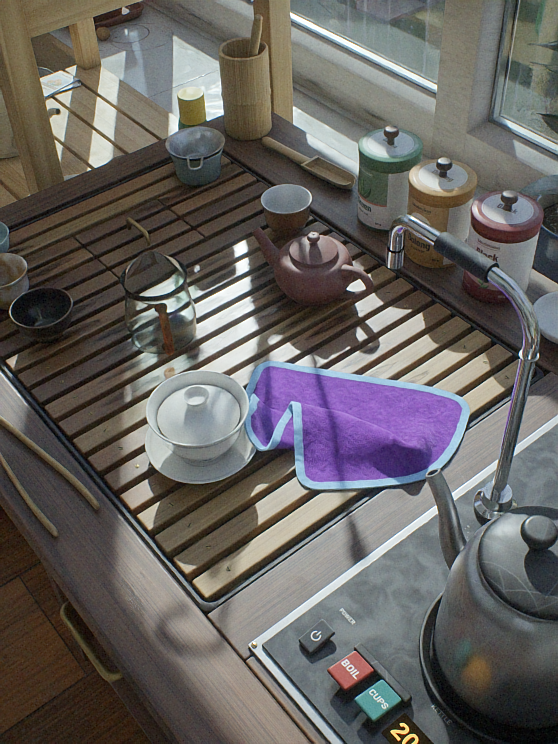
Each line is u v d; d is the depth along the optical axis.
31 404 0.908
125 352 0.951
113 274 1.053
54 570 0.767
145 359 0.942
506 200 0.920
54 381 0.924
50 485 0.828
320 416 0.849
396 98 1.739
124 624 0.725
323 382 0.906
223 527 0.789
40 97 1.177
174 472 0.819
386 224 1.072
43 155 1.228
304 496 0.812
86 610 0.736
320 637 0.696
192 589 0.750
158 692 0.683
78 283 1.042
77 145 1.745
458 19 1.521
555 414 0.868
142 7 2.226
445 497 0.651
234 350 0.948
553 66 1.287
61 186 1.177
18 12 1.096
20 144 1.221
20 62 1.133
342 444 0.833
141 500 0.813
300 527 0.787
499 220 0.922
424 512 0.792
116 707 1.173
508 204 0.922
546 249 1.352
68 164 1.698
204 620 0.725
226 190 1.159
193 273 1.041
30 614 1.274
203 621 0.724
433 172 0.988
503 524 0.607
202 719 0.667
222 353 0.953
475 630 0.595
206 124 1.277
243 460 0.824
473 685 0.624
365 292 0.960
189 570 0.760
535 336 0.636
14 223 1.123
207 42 2.131
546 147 1.542
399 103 1.739
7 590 1.302
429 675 0.672
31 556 1.342
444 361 0.926
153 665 0.699
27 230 1.112
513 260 0.939
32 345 0.973
